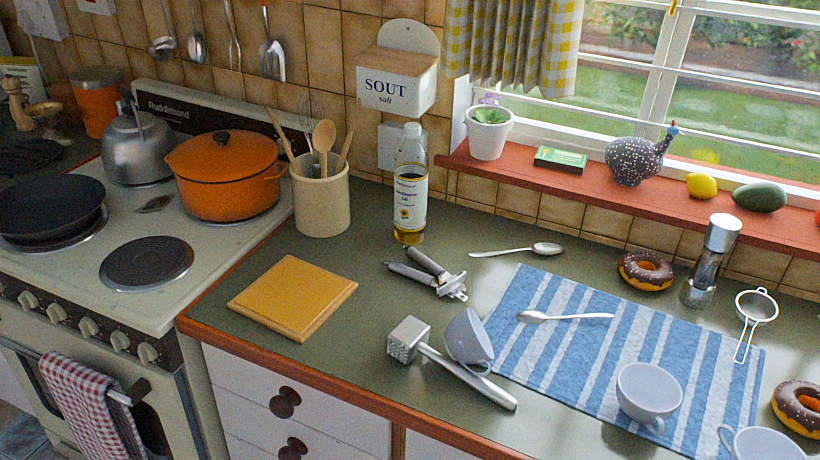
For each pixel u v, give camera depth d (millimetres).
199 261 1253
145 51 1497
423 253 1286
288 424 1204
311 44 1388
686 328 1117
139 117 1462
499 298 1171
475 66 1176
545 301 1167
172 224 1357
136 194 1453
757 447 884
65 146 1628
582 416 956
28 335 1354
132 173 1448
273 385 1148
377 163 1489
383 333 1093
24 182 1375
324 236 1318
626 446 914
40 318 1290
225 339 1076
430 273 1233
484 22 1137
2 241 1281
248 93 1552
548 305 1158
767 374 1037
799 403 936
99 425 1237
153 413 1278
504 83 1162
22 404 1865
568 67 1107
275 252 1277
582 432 932
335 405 1091
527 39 1135
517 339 1084
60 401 1281
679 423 946
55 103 1653
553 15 1043
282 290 1160
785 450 863
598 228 1317
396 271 1218
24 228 1304
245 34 1455
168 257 1242
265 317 1102
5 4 1780
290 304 1128
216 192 1298
